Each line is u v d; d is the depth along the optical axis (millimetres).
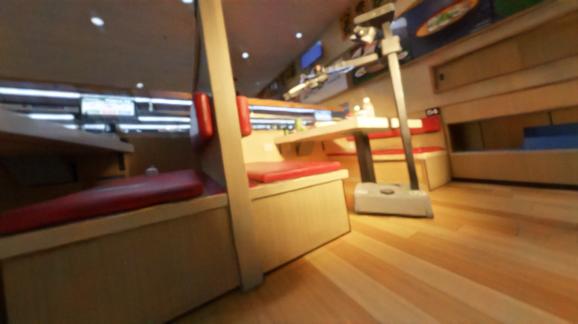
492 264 486
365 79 1973
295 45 2730
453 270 477
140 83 3529
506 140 1359
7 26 1913
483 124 1453
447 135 1414
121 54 2566
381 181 1519
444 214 830
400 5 1597
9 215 301
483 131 1458
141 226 385
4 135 383
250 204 498
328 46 2398
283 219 573
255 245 493
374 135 1902
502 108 1153
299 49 2848
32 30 1996
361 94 2054
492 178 1230
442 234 660
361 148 1213
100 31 2101
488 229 665
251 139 1584
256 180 613
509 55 1120
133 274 370
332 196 701
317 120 1897
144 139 1176
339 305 403
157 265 392
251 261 482
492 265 482
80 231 329
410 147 867
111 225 352
